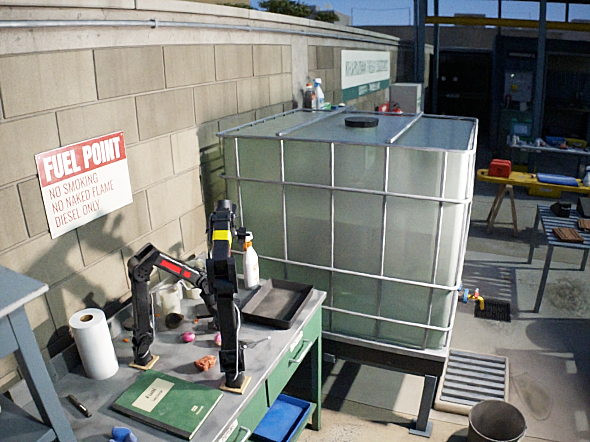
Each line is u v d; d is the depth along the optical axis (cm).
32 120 124.6
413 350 196.5
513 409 192.0
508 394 225.8
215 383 137.3
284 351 155.4
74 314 136.2
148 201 182.7
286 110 299.3
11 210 121.3
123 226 170.1
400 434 214.1
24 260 127.3
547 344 273.5
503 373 242.6
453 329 302.9
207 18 203.1
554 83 963.6
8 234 120.9
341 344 212.9
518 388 236.9
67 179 140.6
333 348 215.9
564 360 254.9
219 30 214.0
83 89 142.3
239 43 233.5
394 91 600.6
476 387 234.1
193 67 199.3
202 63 205.3
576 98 940.9
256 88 257.3
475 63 1053.5
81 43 137.8
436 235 175.4
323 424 225.0
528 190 592.1
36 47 121.3
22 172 123.6
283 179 197.4
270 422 200.2
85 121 145.5
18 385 118.6
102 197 157.1
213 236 131.7
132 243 176.2
